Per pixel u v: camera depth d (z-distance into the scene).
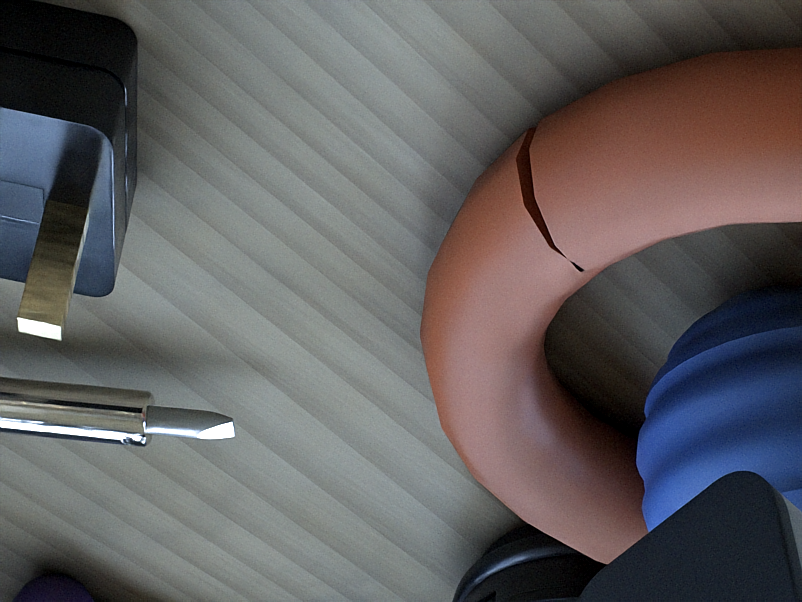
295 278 0.340
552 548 0.386
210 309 0.352
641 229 0.274
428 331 0.316
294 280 0.340
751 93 0.263
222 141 0.311
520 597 0.387
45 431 0.363
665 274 0.324
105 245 0.301
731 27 0.274
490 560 0.397
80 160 0.284
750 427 0.288
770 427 0.286
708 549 0.124
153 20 0.289
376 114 0.300
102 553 0.441
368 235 0.326
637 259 0.322
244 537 0.424
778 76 0.262
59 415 0.361
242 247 0.334
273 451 0.391
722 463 0.289
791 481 0.285
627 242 0.277
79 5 0.289
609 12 0.275
